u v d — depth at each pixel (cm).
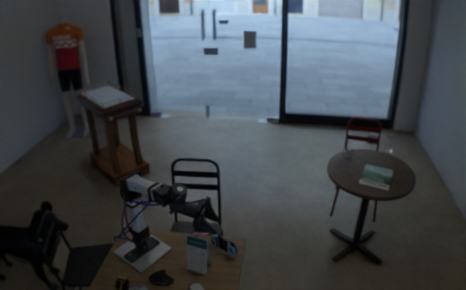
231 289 153.0
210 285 155.5
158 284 154.8
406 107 449.6
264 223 305.9
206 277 160.0
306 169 384.5
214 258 171.4
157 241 180.2
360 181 227.4
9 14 376.3
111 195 348.0
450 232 274.3
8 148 399.9
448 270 235.4
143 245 171.0
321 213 314.6
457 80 322.2
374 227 291.7
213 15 445.4
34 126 450.5
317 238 284.8
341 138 449.8
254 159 407.9
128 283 152.4
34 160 415.3
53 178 377.0
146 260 168.8
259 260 265.7
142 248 171.4
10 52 388.7
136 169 370.2
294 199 336.0
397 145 427.3
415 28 401.4
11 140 405.0
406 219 297.3
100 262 205.3
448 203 312.1
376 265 251.2
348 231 289.9
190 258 162.1
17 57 402.9
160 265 167.2
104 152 404.5
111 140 347.8
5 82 386.1
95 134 387.7
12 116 404.4
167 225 306.2
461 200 299.9
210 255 162.7
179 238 185.3
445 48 351.1
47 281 231.8
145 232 168.2
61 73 439.2
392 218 300.5
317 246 276.2
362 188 220.8
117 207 329.9
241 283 245.1
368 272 245.6
